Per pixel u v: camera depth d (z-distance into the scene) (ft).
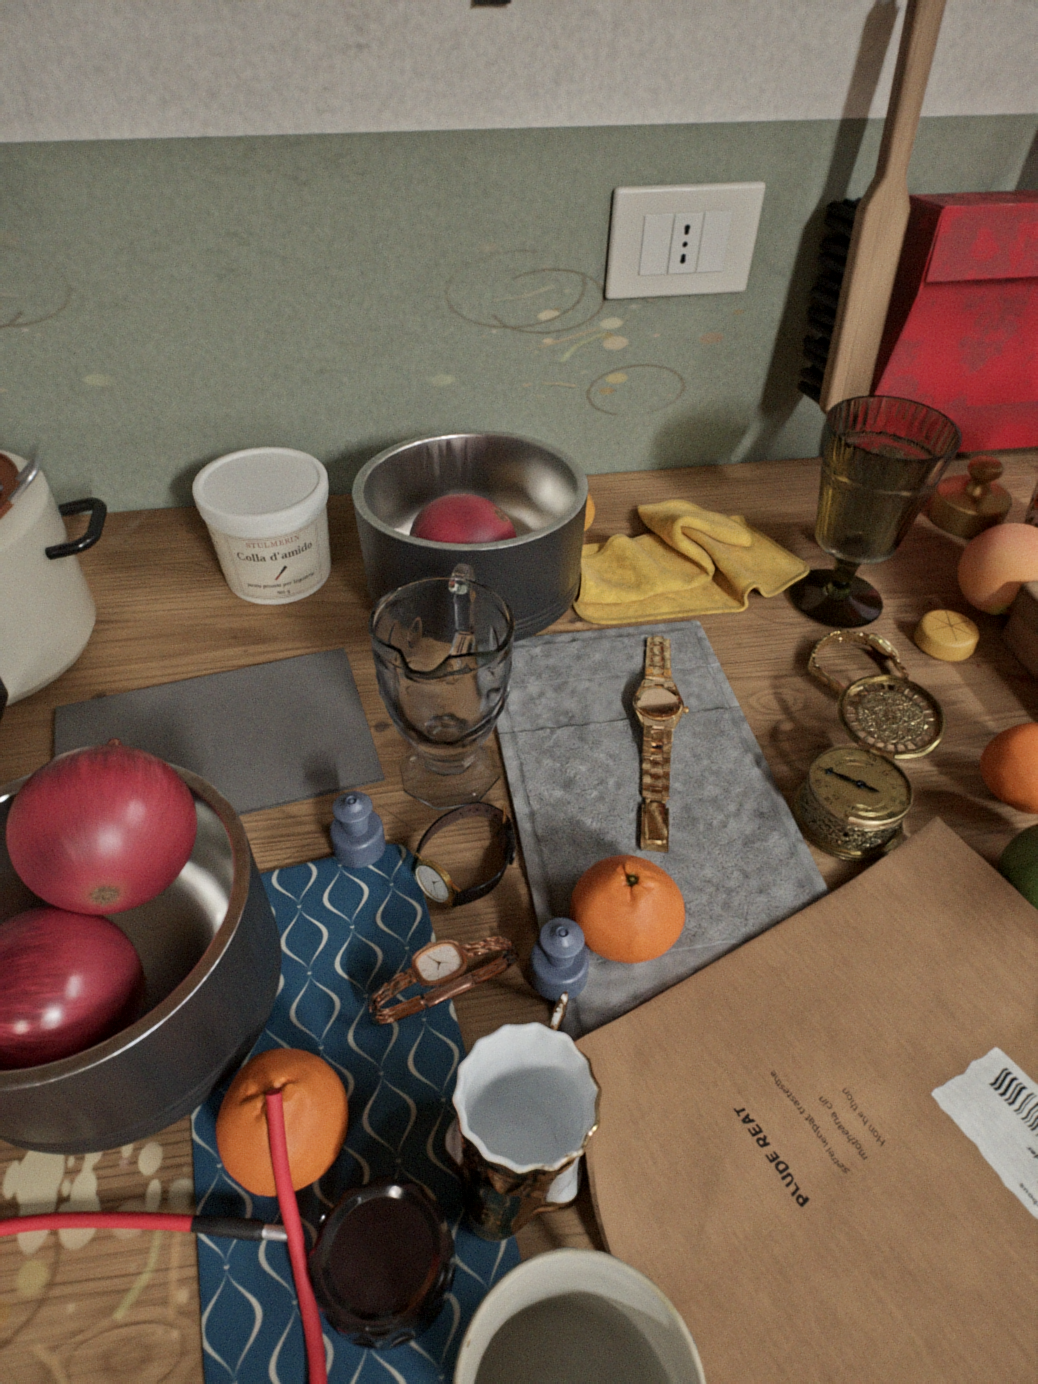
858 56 2.120
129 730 1.990
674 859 1.772
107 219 2.096
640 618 2.287
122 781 1.299
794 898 1.714
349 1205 1.270
